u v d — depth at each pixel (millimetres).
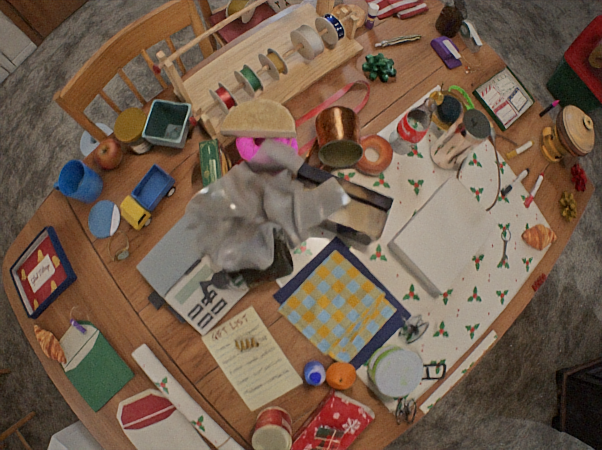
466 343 717
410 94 815
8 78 1713
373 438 683
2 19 1396
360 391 703
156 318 730
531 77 1677
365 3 866
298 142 793
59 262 738
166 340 722
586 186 779
